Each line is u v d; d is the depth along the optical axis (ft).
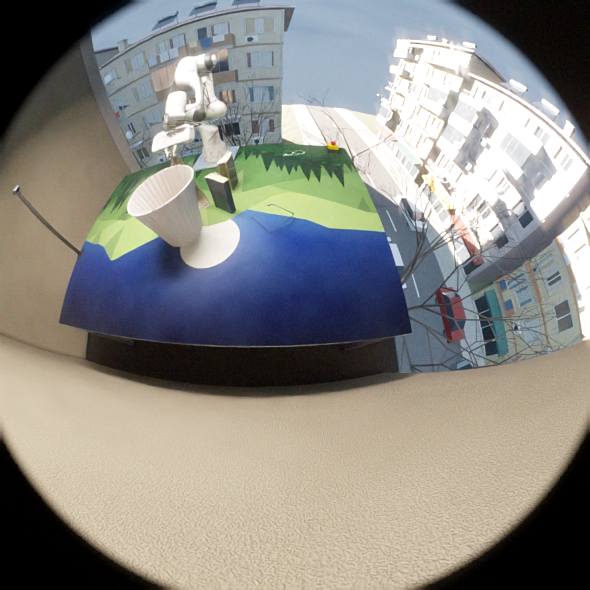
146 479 0.301
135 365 3.808
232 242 2.332
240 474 0.530
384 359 4.243
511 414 0.333
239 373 4.025
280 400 2.323
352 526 0.196
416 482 0.310
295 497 0.380
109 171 4.259
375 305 2.059
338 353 4.302
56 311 2.533
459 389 1.113
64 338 2.727
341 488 0.408
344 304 2.052
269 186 2.813
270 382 3.980
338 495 0.367
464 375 1.466
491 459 0.190
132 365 3.794
